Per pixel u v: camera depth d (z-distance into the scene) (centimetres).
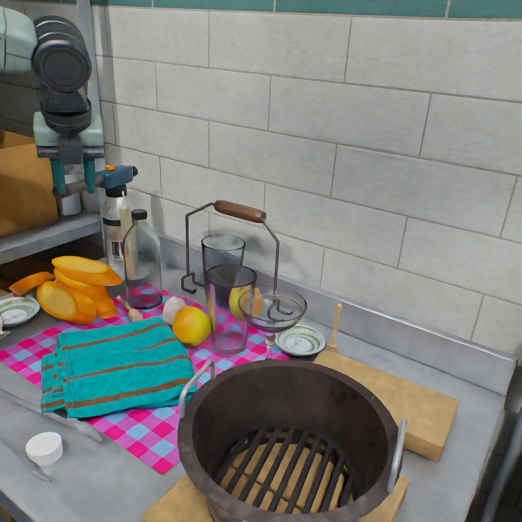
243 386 60.4
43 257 157.4
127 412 71.8
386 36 75.6
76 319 89.7
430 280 84.9
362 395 57.2
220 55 93.8
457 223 79.0
